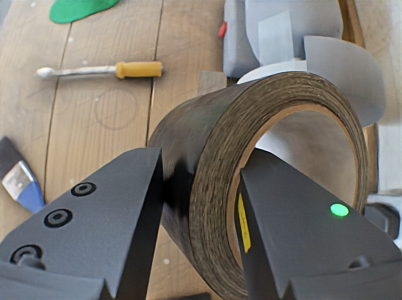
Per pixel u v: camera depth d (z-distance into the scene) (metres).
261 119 0.090
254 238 0.061
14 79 0.360
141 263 0.061
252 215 0.064
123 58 0.382
